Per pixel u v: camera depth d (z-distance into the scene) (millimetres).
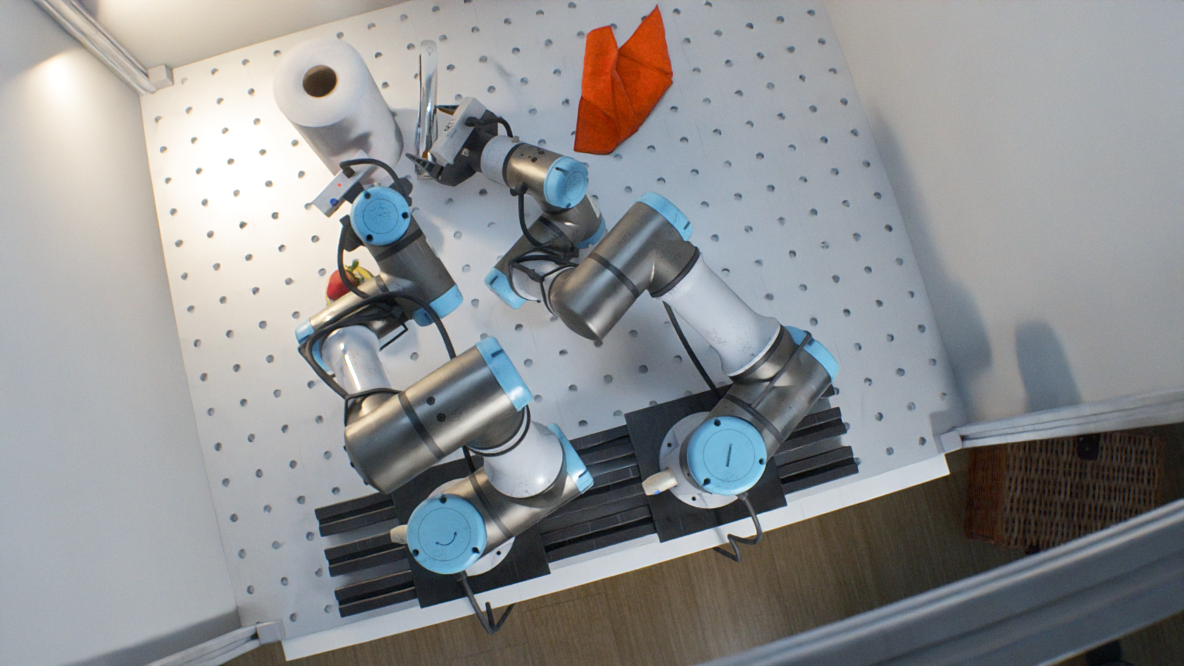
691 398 1247
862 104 1366
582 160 1351
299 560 1252
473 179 1345
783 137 1359
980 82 1006
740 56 1381
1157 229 766
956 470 2069
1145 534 284
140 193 1286
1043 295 998
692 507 1223
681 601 2018
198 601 1123
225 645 1097
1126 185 795
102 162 1176
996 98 982
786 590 2023
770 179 1348
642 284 1018
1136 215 792
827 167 1352
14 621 737
